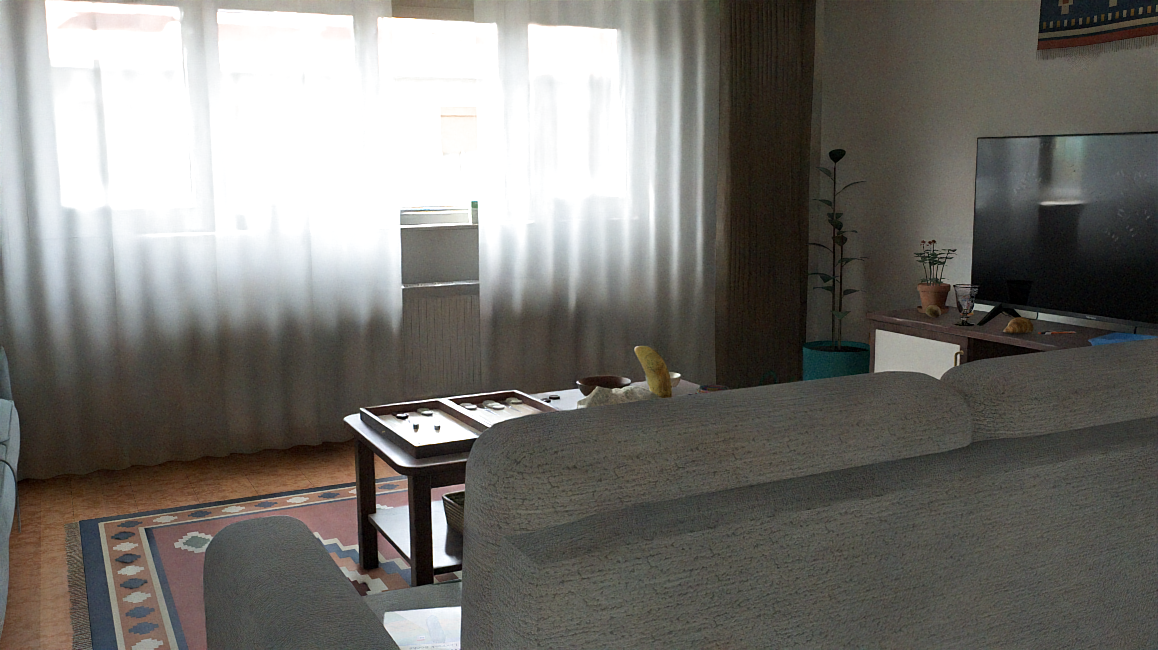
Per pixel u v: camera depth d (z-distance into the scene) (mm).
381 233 4286
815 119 5369
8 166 3667
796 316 5093
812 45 4980
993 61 4393
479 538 1004
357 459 2970
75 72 3738
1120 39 3843
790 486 1061
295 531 1538
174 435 4039
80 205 3803
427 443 2557
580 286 4733
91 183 3786
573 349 4719
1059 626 1201
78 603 2801
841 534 1046
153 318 3955
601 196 4694
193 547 3197
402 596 1718
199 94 3894
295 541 1488
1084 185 3739
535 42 4457
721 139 4820
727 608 989
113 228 3862
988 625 1149
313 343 4209
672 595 960
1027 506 1155
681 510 998
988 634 1151
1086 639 1225
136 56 3814
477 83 4380
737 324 4956
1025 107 4268
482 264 4487
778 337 5068
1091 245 3732
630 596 941
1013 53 4301
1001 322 4141
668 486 1022
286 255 4142
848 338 5327
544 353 4658
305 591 1305
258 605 1297
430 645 1481
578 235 4694
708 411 1079
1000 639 1160
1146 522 1245
